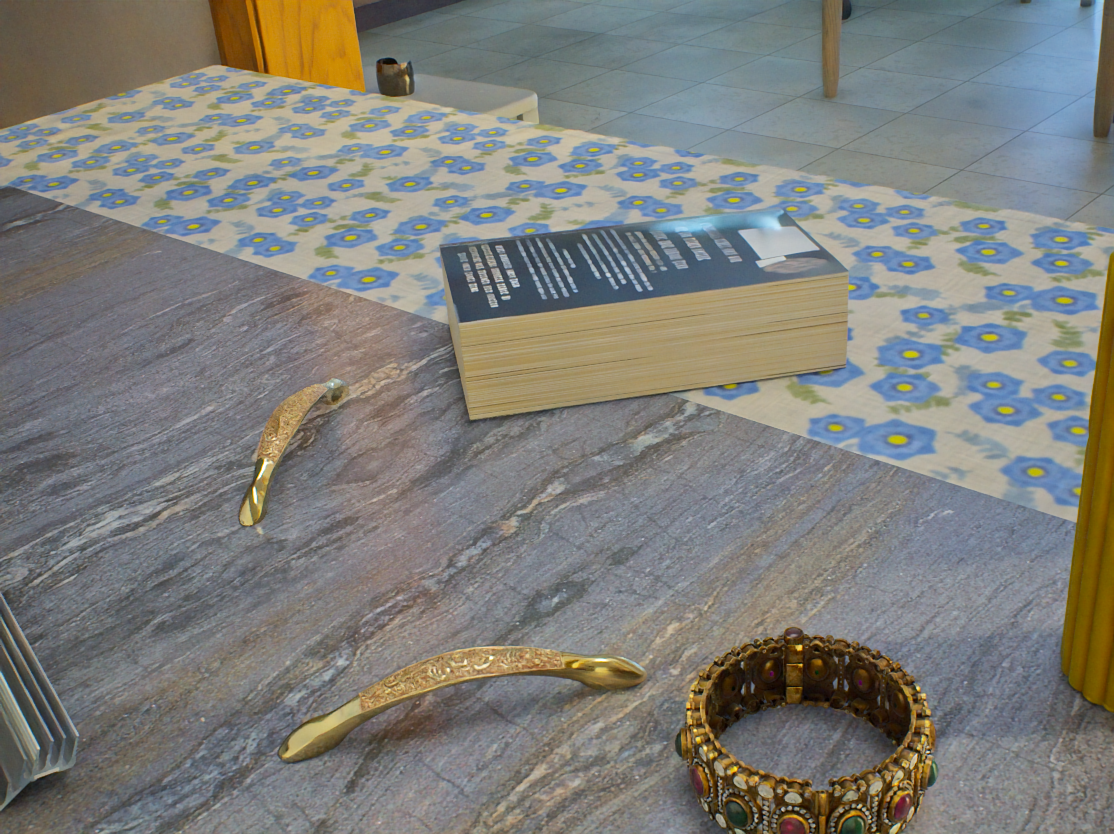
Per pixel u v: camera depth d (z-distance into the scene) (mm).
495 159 930
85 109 1123
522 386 604
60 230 871
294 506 559
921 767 379
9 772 422
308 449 599
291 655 474
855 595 479
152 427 628
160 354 697
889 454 560
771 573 494
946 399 596
